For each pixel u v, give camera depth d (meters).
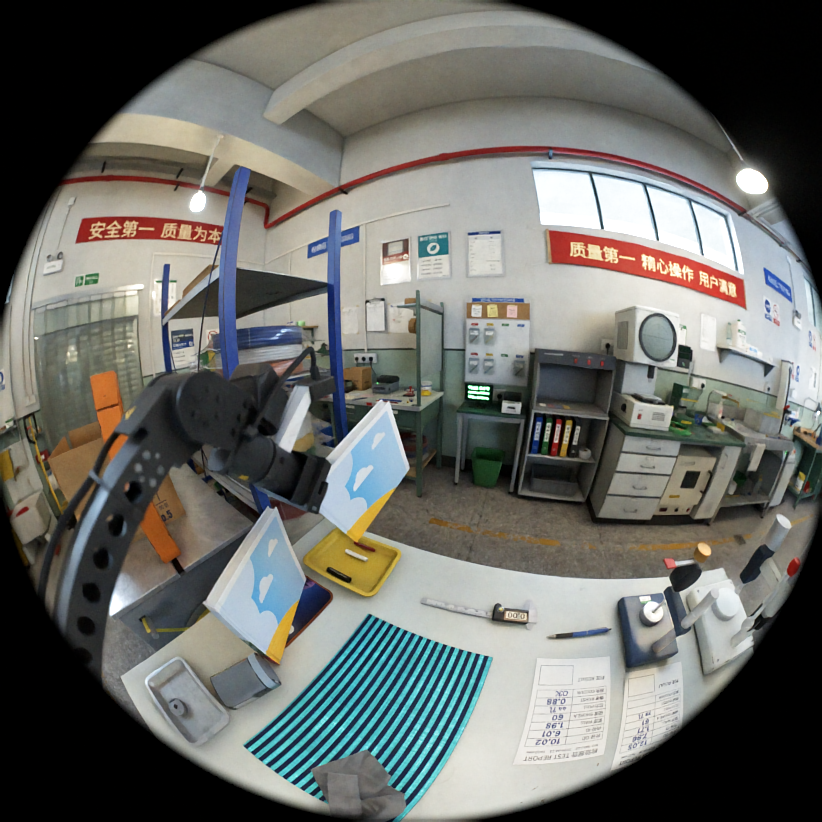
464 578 0.439
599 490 1.426
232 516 0.615
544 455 1.695
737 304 0.730
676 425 1.109
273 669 0.203
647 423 1.116
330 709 0.156
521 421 1.746
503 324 1.856
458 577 0.443
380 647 0.285
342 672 0.228
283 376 0.234
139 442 0.094
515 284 1.744
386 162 1.775
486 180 1.522
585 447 1.767
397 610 0.367
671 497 1.066
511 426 2.073
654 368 1.097
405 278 2.096
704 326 1.039
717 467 0.822
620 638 0.204
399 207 1.906
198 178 1.320
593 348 1.615
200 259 1.907
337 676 0.219
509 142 1.274
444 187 1.684
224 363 0.475
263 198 2.368
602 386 1.520
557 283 1.599
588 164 1.068
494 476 1.982
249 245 2.484
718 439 0.807
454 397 2.225
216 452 0.197
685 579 0.157
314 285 0.783
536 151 1.165
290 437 0.271
